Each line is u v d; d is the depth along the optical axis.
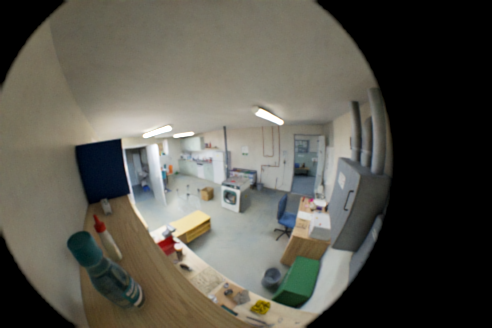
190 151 7.508
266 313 0.241
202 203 3.830
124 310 0.073
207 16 0.153
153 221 3.001
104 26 0.117
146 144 4.147
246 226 2.416
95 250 0.082
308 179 3.907
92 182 0.489
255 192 4.008
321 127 2.178
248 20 0.145
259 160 4.231
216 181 5.363
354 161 0.360
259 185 4.007
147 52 0.283
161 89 0.624
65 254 0.113
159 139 6.869
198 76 0.511
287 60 0.276
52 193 0.163
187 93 0.741
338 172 0.553
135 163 5.791
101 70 0.297
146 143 4.159
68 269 0.089
